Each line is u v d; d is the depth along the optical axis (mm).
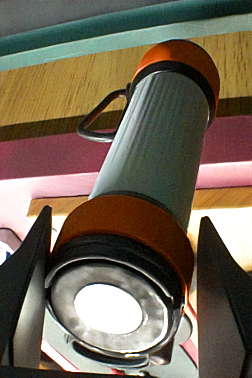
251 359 142
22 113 449
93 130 393
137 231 186
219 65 397
